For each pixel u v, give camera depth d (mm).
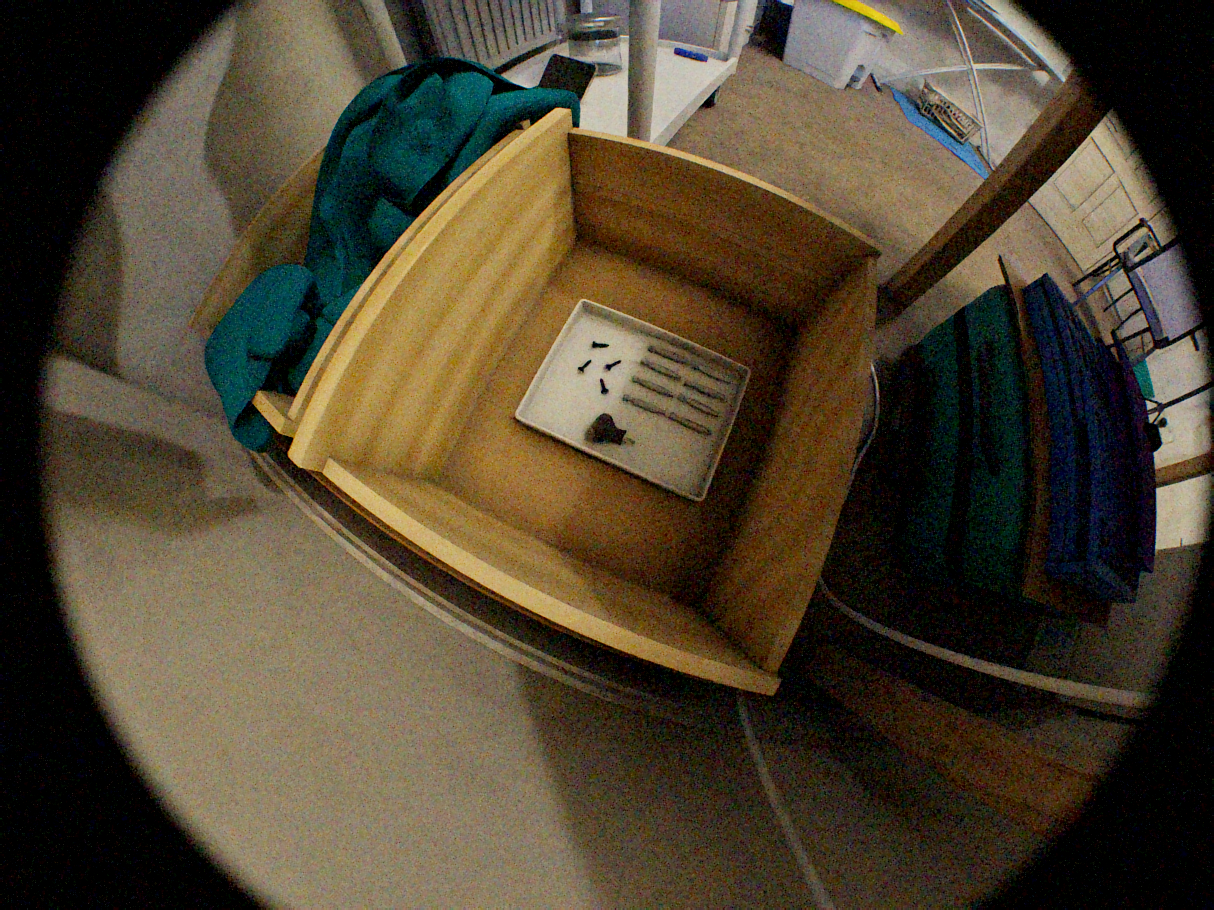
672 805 135
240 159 149
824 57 610
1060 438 159
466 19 249
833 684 271
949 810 85
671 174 253
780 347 374
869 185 538
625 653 294
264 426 202
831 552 374
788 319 370
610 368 350
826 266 271
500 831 82
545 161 240
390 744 104
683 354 363
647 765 174
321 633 147
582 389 351
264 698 72
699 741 223
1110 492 100
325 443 166
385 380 203
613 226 349
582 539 324
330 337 193
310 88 169
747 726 204
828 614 357
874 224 503
